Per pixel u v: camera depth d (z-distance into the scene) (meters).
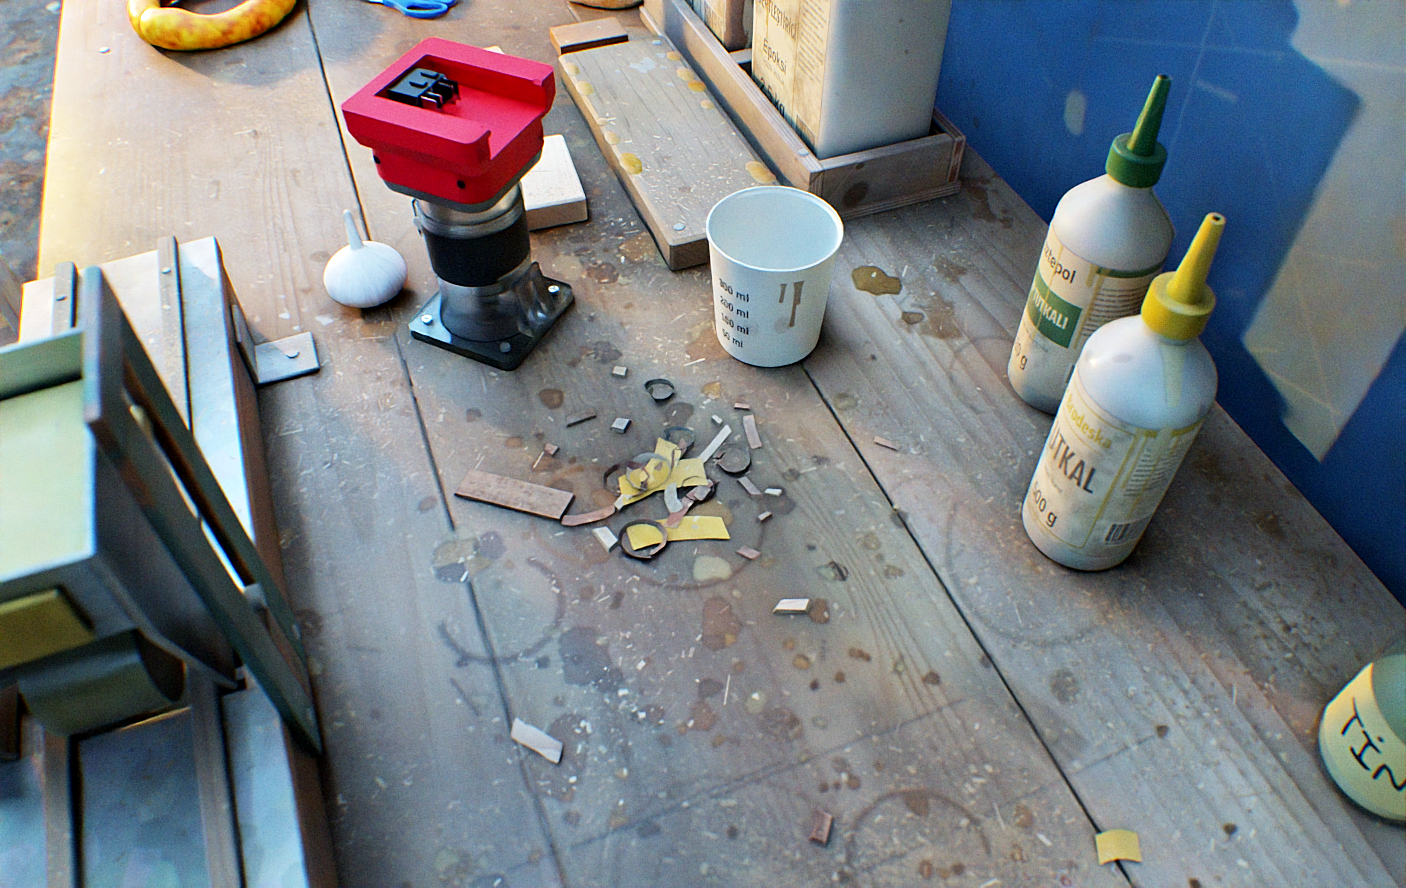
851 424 0.693
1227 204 0.704
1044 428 0.693
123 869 0.420
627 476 0.656
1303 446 0.699
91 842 0.427
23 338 0.630
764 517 0.637
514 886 0.493
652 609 0.597
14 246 2.132
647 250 0.808
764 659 0.577
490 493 0.646
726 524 0.637
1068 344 0.649
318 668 0.568
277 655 0.476
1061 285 0.627
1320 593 0.608
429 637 0.582
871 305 0.771
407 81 0.624
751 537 0.631
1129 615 0.597
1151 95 0.549
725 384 0.715
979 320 0.762
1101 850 0.505
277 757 0.456
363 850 0.502
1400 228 0.580
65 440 0.391
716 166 0.832
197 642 0.419
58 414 0.400
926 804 0.522
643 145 0.851
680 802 0.522
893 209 0.848
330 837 0.504
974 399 0.709
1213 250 0.468
